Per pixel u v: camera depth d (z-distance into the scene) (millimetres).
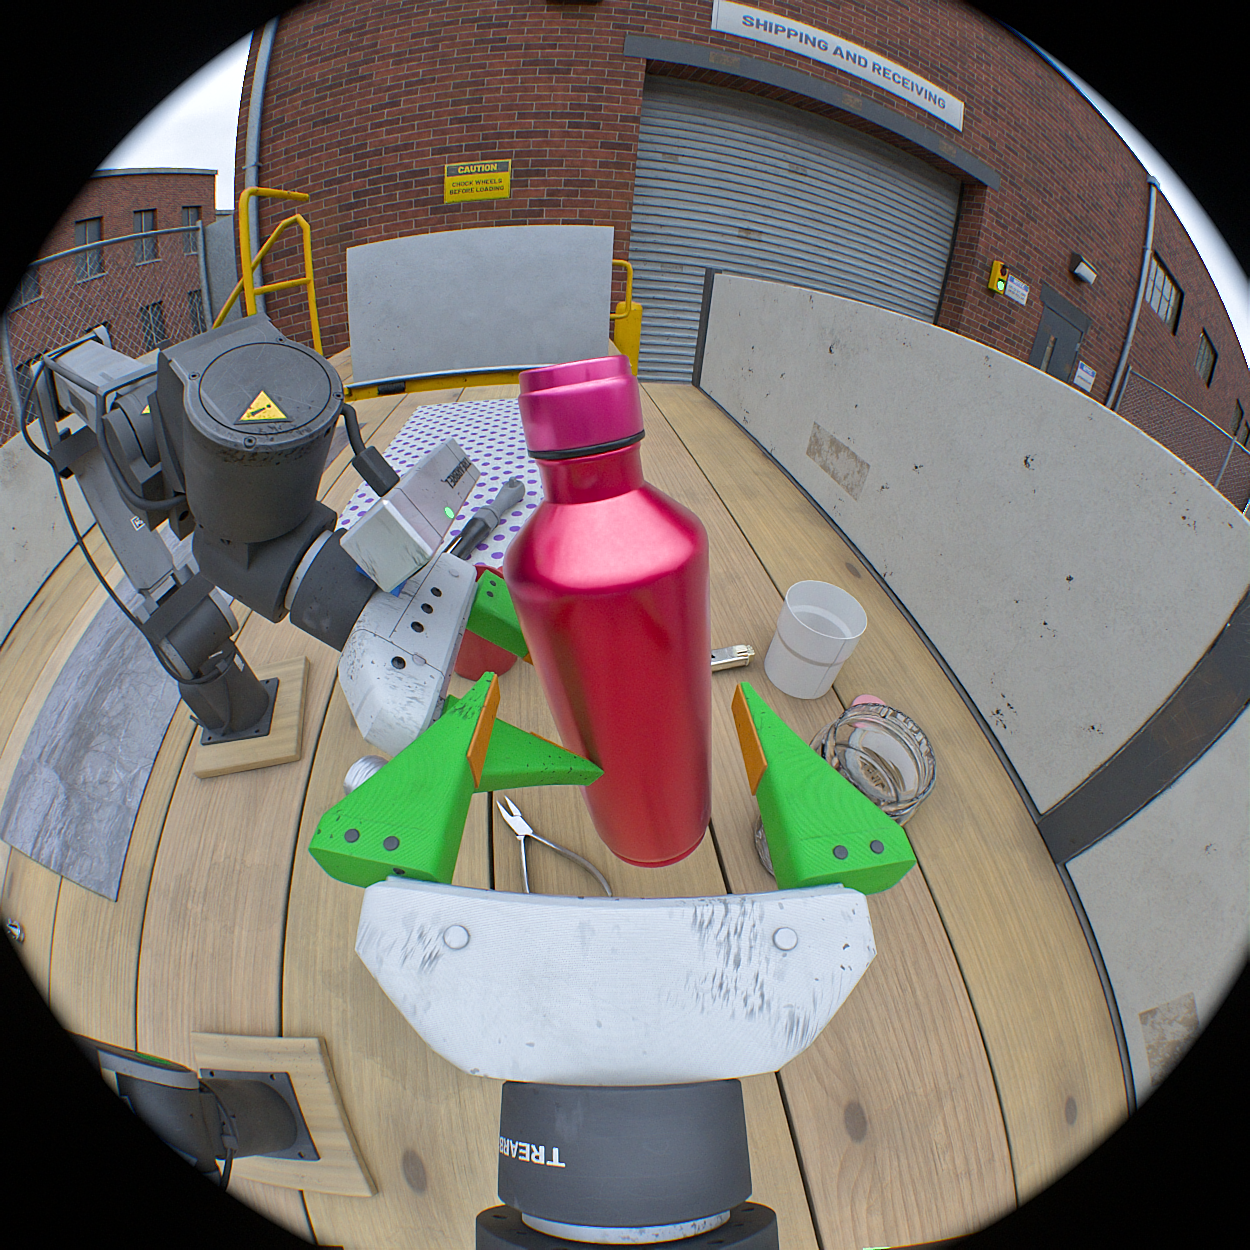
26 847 161
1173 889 171
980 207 2133
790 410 905
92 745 310
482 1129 178
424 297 1316
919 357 517
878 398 627
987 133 1536
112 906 196
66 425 509
